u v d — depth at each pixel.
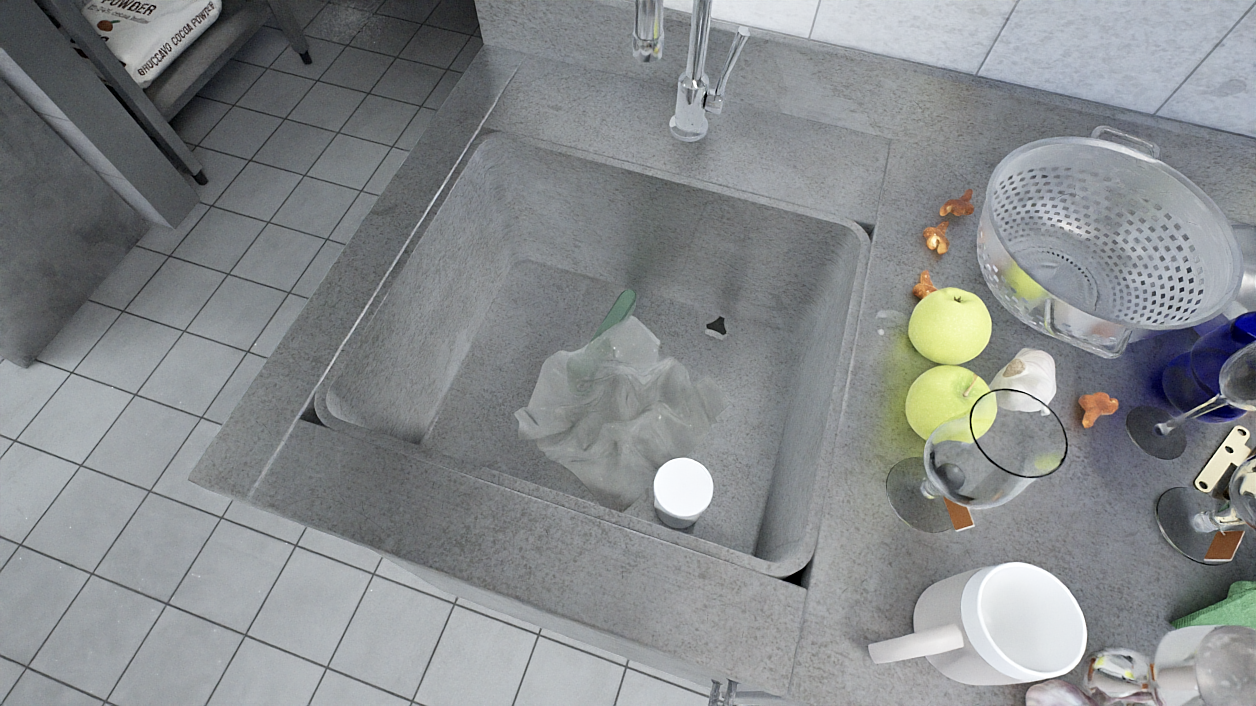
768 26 0.774
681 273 0.946
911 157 0.818
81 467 1.526
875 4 0.712
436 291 0.814
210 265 1.814
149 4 1.855
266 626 1.365
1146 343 0.690
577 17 0.826
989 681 0.477
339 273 0.718
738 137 0.830
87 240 1.706
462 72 2.221
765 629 0.547
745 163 0.808
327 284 0.710
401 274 0.723
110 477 1.515
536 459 0.881
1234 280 0.596
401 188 0.779
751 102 0.853
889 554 0.579
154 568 1.418
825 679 0.530
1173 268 0.672
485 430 0.901
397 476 0.607
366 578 1.416
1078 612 0.450
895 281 0.724
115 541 1.445
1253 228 0.683
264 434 0.625
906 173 0.804
